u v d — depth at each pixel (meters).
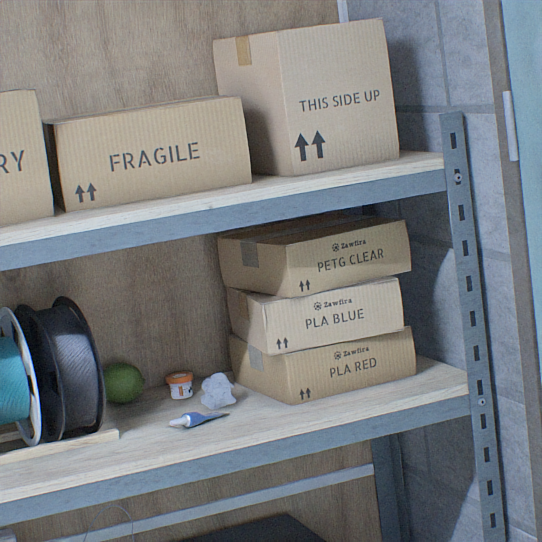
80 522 2.189
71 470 1.797
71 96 2.111
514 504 1.993
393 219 2.047
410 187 1.897
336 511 2.346
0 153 1.779
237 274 2.073
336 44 1.910
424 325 2.170
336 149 1.926
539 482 1.900
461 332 2.055
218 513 2.270
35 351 1.911
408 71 2.064
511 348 1.922
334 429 1.897
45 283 2.128
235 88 2.035
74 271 2.142
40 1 2.077
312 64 1.899
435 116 2.009
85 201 1.845
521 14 1.735
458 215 1.925
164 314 2.201
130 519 2.117
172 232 1.786
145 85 2.149
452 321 2.077
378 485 2.350
